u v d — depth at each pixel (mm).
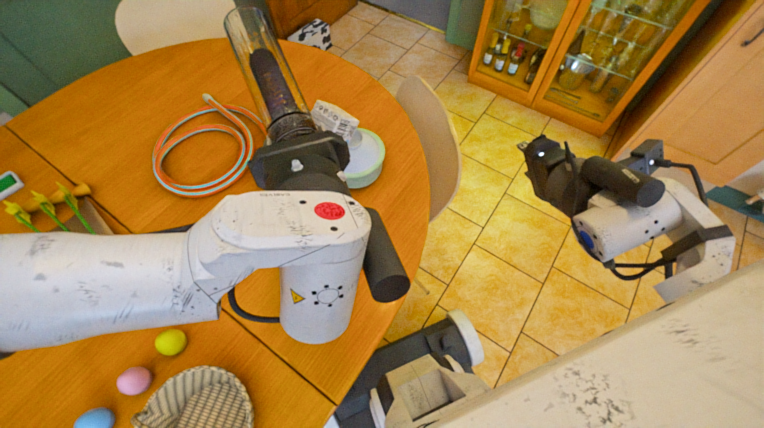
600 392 71
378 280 268
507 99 1971
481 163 1748
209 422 564
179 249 225
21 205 784
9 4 1232
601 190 446
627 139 1598
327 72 999
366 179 768
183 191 774
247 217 227
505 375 1261
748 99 1205
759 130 1253
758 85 1161
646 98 1713
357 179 756
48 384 600
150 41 1228
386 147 856
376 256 285
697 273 356
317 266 240
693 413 61
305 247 224
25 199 792
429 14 2396
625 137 1663
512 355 1294
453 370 676
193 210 772
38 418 574
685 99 1311
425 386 611
